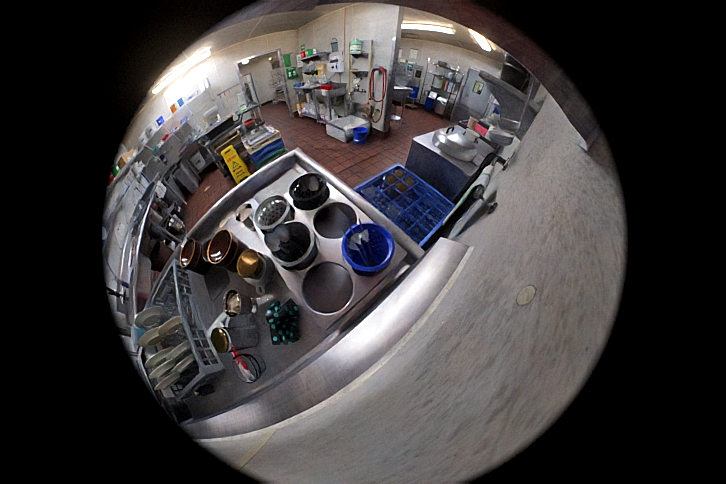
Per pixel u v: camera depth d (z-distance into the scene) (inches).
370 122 85.92
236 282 15.42
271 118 124.21
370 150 83.54
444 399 2.06
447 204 33.93
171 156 42.16
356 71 53.35
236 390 8.52
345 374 6.92
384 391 4.15
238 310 12.82
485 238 9.00
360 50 41.44
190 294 12.50
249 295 14.92
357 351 8.00
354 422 2.93
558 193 2.52
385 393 3.97
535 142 6.62
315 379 7.00
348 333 9.36
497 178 19.24
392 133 96.96
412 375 4.07
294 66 69.09
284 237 13.29
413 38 62.56
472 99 93.31
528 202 5.10
